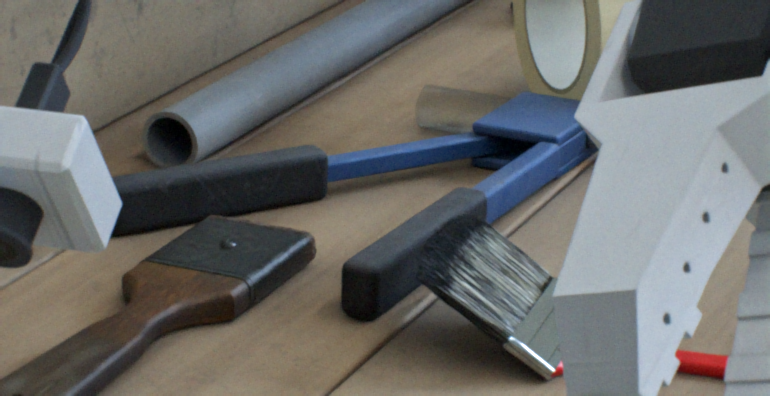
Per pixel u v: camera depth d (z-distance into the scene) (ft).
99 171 1.622
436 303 3.061
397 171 3.594
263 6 4.278
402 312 3.028
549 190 3.516
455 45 4.319
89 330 2.852
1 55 3.456
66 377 2.717
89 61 3.706
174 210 3.312
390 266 2.995
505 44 4.331
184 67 4.019
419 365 2.860
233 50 4.189
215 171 3.335
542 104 3.693
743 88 1.214
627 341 1.153
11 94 3.500
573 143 3.591
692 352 2.864
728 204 1.210
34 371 2.732
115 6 3.757
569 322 1.179
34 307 3.028
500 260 2.951
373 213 3.403
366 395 2.770
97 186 1.622
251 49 4.273
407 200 3.461
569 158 3.586
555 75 3.899
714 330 2.983
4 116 1.594
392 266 2.999
